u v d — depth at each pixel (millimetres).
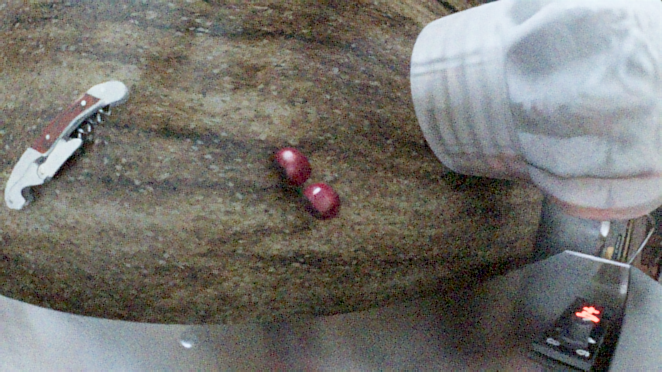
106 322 82
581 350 90
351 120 227
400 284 280
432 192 285
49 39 95
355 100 226
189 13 150
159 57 147
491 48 176
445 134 246
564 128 134
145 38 138
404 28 244
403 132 256
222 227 186
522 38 139
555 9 110
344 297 246
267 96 190
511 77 164
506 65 165
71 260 127
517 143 190
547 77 134
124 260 150
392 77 243
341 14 209
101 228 140
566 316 134
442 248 307
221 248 186
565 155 142
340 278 241
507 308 166
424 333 133
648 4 59
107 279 143
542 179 183
